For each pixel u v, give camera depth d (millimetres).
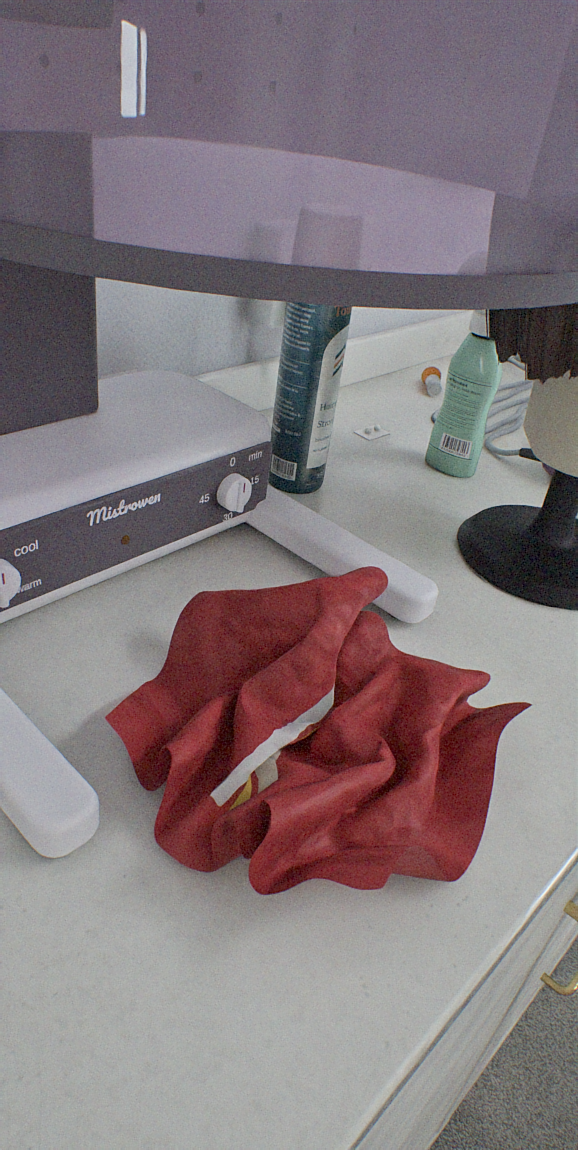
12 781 335
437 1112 665
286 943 318
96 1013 287
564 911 572
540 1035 1042
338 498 638
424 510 638
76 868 335
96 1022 285
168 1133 258
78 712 410
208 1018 290
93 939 310
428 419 802
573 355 437
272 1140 260
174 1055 278
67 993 292
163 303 635
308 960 313
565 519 560
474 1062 716
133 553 491
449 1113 811
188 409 544
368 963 314
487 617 523
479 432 671
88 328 486
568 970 1123
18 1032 279
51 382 486
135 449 484
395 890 343
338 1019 295
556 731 438
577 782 408
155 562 533
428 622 511
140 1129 258
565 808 393
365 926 328
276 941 318
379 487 663
